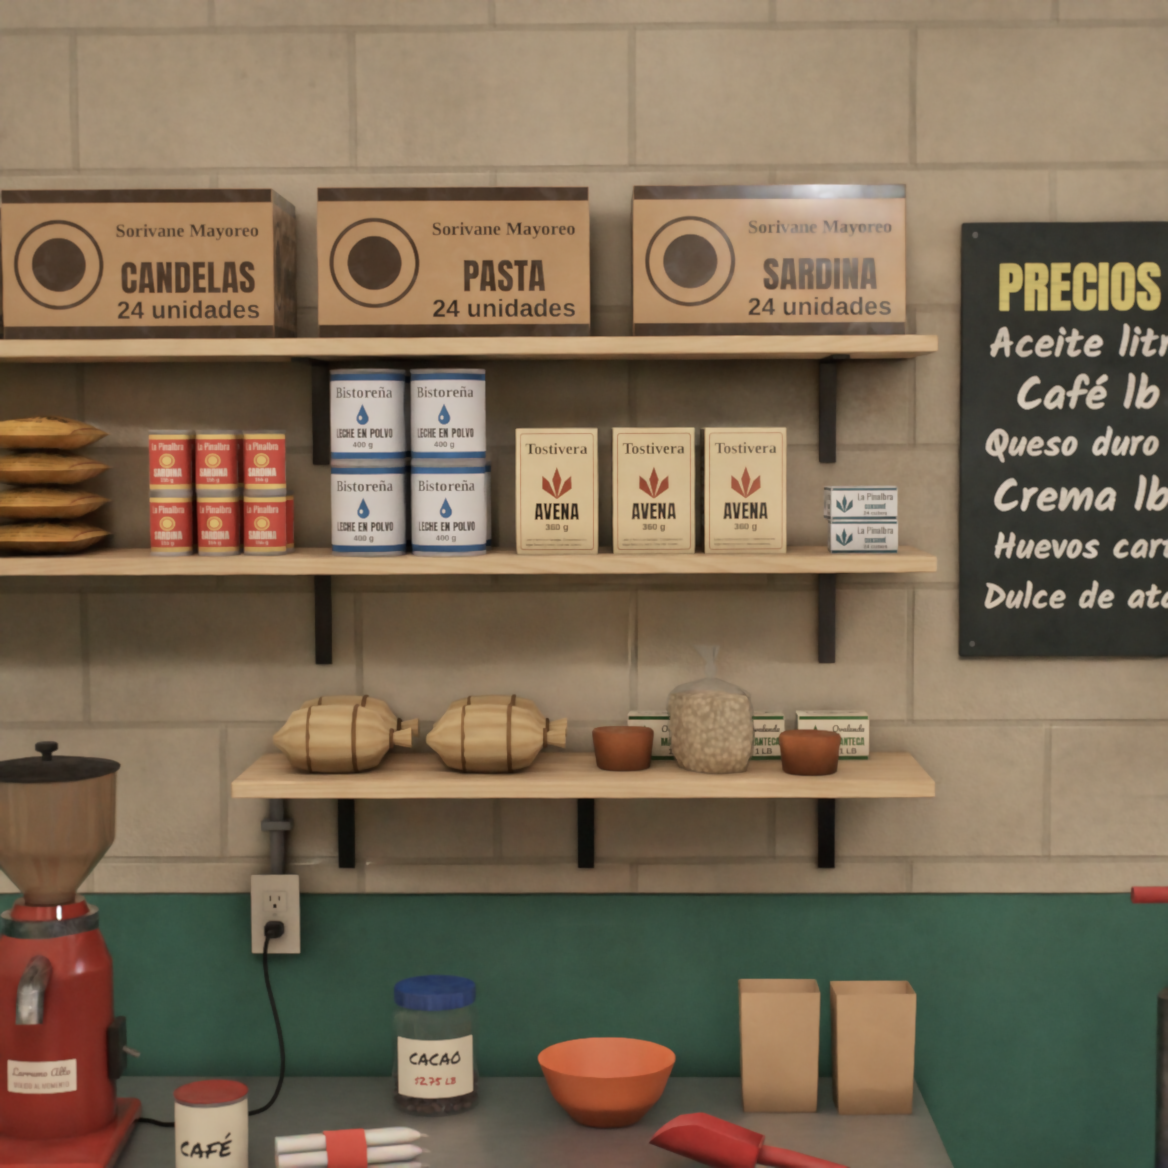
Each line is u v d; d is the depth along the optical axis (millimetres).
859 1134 2922
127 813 3183
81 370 3139
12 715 3176
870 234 2863
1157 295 3088
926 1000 3179
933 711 3149
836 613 3142
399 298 2876
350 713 2955
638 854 3172
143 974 3199
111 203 2875
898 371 3117
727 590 3143
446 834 3176
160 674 3168
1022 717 3147
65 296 2883
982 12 3080
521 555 2919
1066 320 3092
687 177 3104
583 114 3101
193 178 3117
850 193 2859
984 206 3098
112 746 3176
